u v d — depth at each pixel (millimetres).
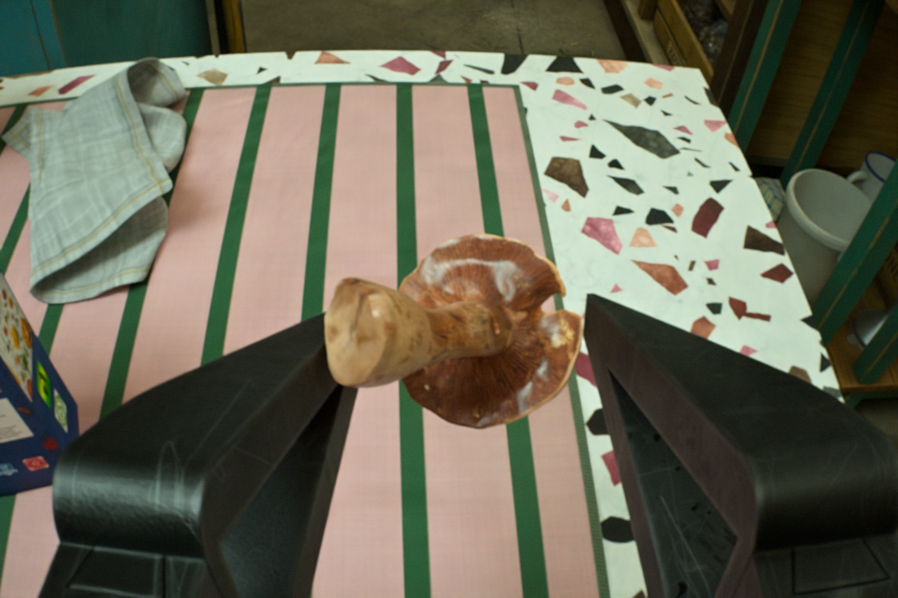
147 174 334
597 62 477
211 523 74
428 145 407
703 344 109
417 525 274
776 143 1437
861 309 1194
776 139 1429
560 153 413
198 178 381
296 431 104
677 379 96
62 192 341
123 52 767
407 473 287
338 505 276
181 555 73
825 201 1193
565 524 277
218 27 1121
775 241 384
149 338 316
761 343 339
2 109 418
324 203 374
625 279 358
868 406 1258
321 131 410
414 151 403
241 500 83
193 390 95
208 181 380
